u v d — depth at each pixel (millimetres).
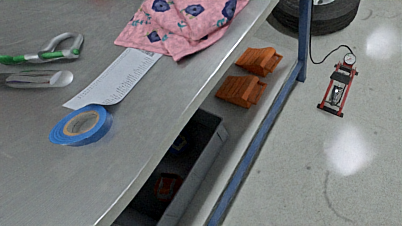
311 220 1078
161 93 435
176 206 814
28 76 414
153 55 481
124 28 515
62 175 355
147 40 498
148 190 918
